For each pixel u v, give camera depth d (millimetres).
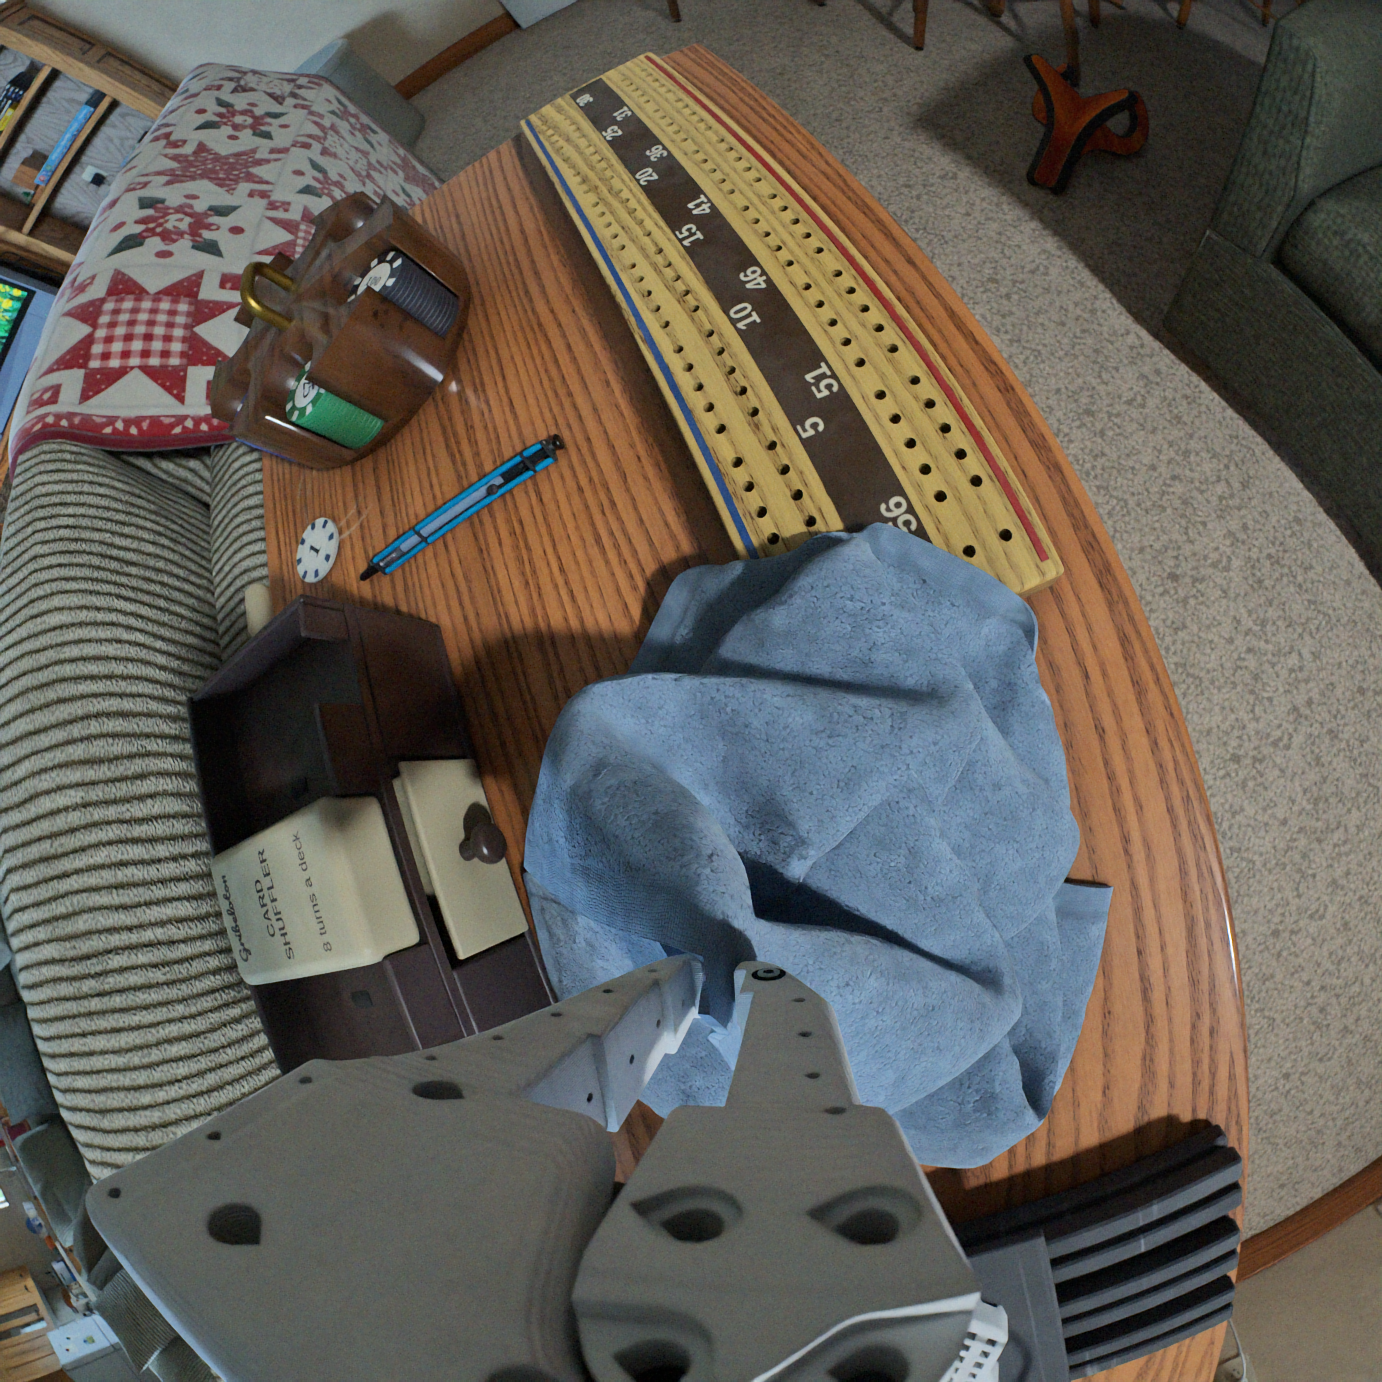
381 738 216
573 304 266
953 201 849
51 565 273
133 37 566
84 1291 1564
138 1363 496
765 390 210
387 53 1275
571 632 256
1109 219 735
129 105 759
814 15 947
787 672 190
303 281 242
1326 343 392
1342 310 332
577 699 163
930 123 856
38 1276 1638
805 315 205
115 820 275
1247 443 669
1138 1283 123
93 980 232
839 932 123
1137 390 745
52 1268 1681
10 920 229
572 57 1230
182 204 399
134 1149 207
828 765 149
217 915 318
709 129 227
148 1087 231
